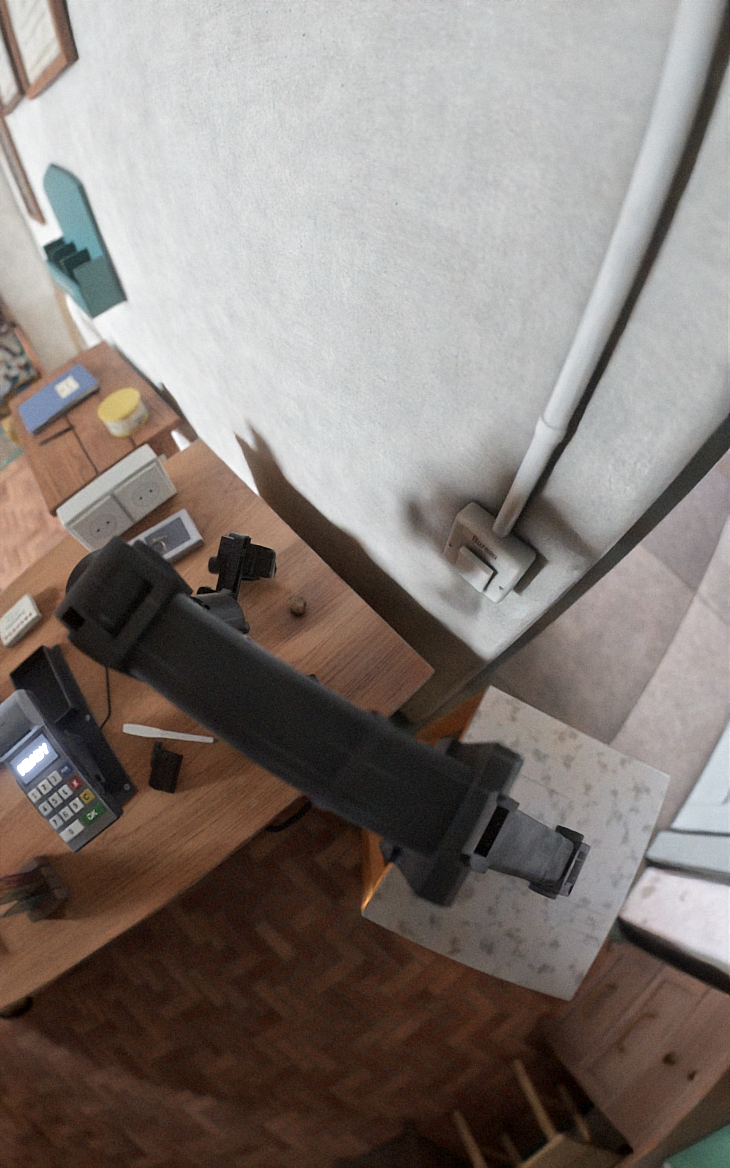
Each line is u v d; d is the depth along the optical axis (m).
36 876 0.378
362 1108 0.693
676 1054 0.382
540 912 0.413
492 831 0.243
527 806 0.484
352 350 0.346
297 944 1.024
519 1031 0.825
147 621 0.200
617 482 0.226
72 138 0.413
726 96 0.055
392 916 0.424
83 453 0.981
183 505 0.686
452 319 0.243
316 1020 0.885
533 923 0.406
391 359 0.316
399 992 0.935
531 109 0.112
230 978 0.952
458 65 0.111
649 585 1.592
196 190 0.324
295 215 0.269
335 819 1.228
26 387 1.862
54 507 0.900
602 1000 0.724
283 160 0.230
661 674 1.407
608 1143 0.399
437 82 0.125
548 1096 0.657
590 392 0.203
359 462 0.478
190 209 0.358
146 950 0.978
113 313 0.977
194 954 0.987
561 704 1.382
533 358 0.218
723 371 0.135
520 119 0.119
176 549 0.624
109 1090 0.640
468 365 0.261
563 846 0.318
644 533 0.481
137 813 0.458
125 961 0.947
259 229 0.310
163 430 1.011
